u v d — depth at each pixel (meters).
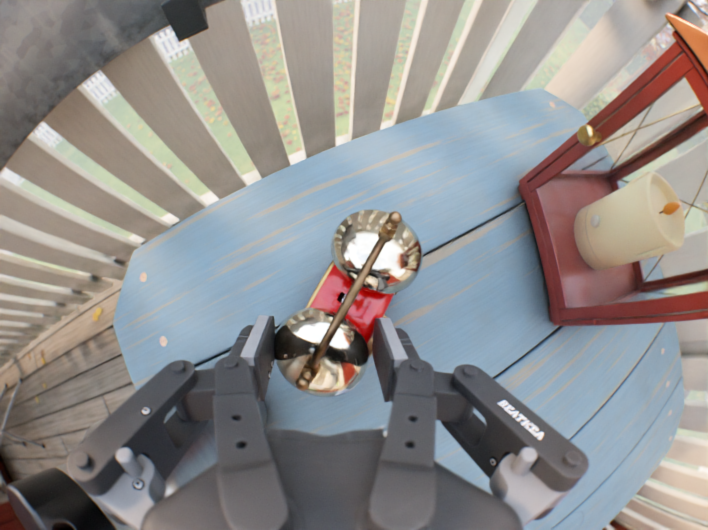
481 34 0.527
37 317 0.608
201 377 0.083
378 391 0.238
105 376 0.803
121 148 0.390
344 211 0.267
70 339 0.805
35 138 0.220
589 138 0.153
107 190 0.457
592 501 0.217
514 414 0.070
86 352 0.809
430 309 0.256
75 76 0.111
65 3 0.051
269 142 0.644
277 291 0.248
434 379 0.096
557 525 0.209
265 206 0.262
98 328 0.841
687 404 0.319
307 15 0.353
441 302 0.258
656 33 0.195
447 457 0.228
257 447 0.051
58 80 0.099
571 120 0.326
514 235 0.278
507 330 0.257
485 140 0.299
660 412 0.249
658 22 0.174
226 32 0.315
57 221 0.398
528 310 0.263
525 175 0.267
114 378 0.809
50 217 0.371
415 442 0.057
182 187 0.619
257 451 0.050
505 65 0.583
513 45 0.520
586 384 0.251
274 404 0.228
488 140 0.299
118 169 0.428
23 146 0.201
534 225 0.268
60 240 0.505
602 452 0.234
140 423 0.051
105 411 0.767
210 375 0.085
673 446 0.340
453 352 0.250
